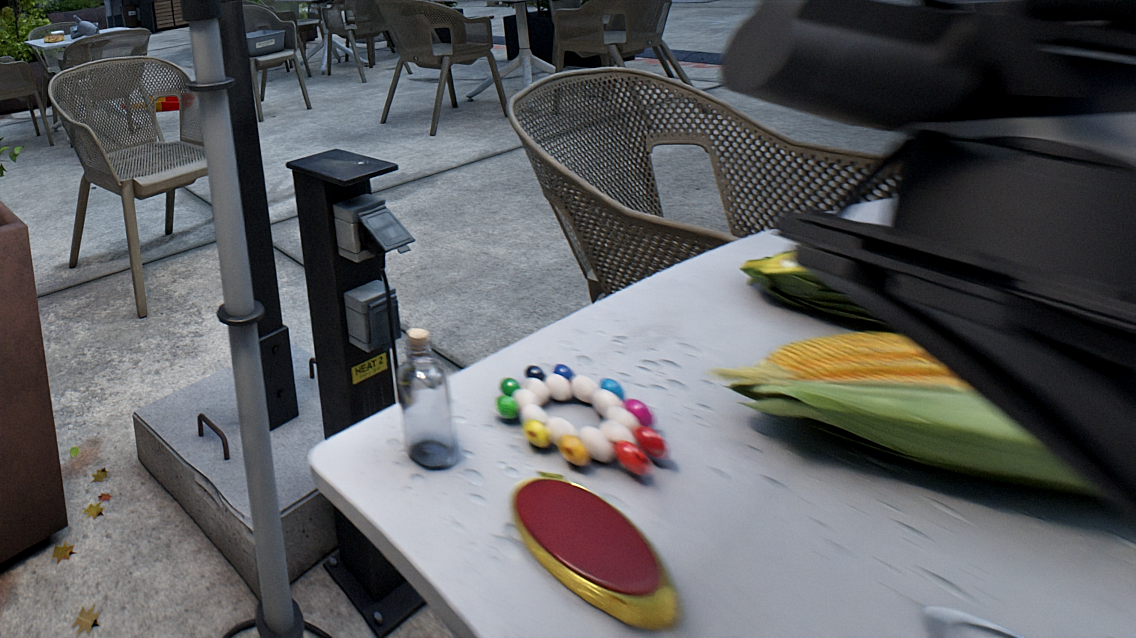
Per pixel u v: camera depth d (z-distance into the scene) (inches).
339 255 50.41
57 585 55.63
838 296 28.85
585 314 29.96
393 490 21.70
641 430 22.38
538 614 18.38
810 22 16.75
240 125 61.72
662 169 126.42
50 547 59.00
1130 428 15.42
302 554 53.65
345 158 52.21
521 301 87.78
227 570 54.73
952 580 21.05
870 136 137.89
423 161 148.33
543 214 113.35
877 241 16.23
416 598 51.28
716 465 22.49
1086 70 16.27
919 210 16.58
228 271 36.19
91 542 58.87
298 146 171.32
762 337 28.16
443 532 20.18
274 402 62.41
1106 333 15.09
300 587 52.84
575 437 22.11
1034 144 16.15
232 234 36.01
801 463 23.02
